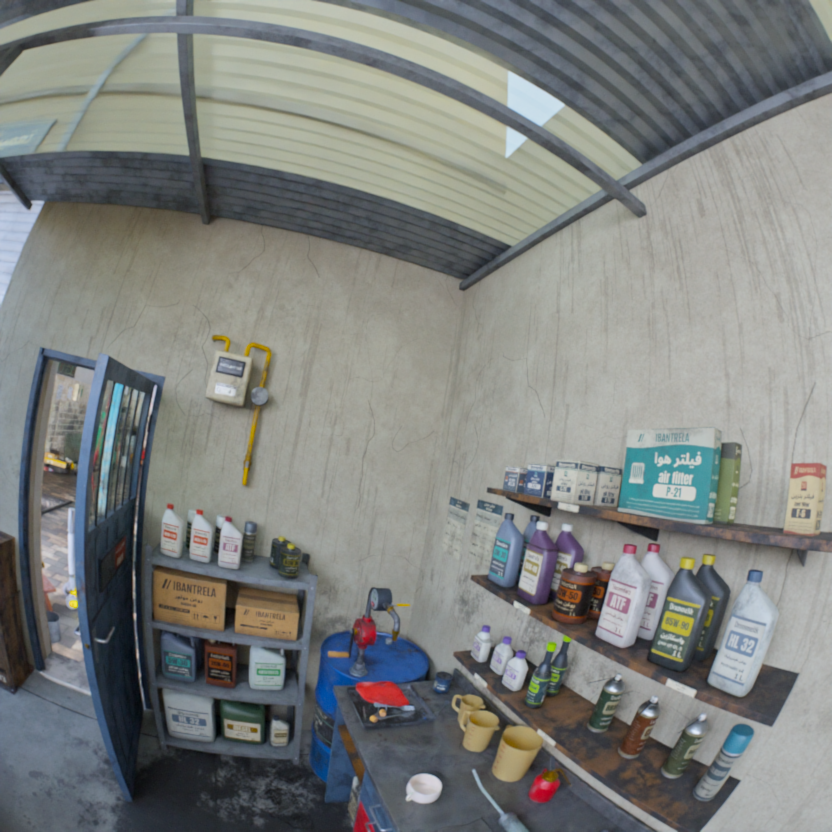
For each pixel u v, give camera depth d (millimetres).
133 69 669
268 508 1846
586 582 820
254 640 1447
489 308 2018
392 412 2139
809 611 370
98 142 999
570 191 1312
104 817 455
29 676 989
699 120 704
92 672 760
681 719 545
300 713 1474
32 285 1320
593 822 506
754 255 648
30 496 1381
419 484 2174
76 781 552
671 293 936
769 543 398
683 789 346
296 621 1570
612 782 452
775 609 368
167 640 1325
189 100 864
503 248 1888
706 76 529
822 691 237
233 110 1011
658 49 525
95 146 1015
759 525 571
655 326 990
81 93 673
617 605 701
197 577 1439
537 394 1506
